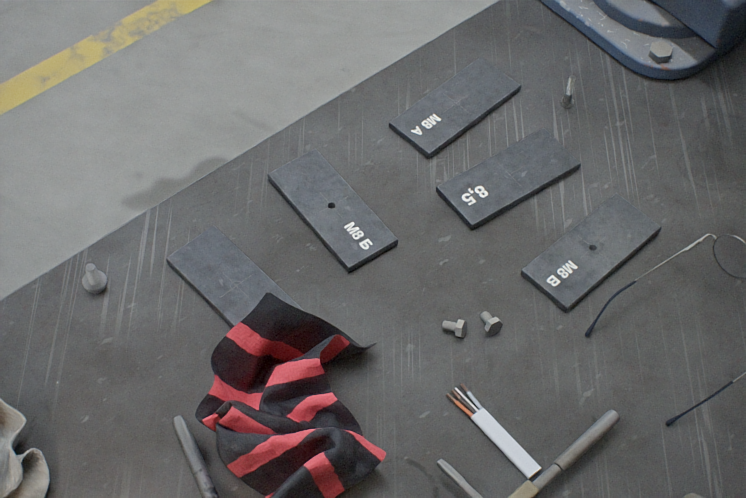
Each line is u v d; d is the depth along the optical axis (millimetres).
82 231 2096
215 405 870
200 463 866
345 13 2415
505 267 981
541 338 943
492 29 1137
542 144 1046
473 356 933
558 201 1021
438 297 963
